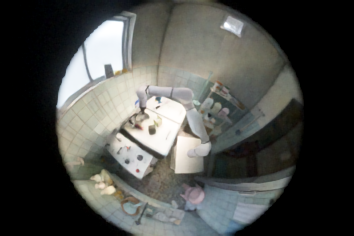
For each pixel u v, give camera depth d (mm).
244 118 767
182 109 981
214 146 1328
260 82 351
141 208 219
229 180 457
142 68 525
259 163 1139
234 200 220
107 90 292
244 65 354
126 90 500
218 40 285
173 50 527
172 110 961
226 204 246
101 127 333
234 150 1154
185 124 1506
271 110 290
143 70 558
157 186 691
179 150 671
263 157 1086
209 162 1175
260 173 830
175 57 598
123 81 409
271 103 288
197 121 383
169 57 612
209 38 303
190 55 536
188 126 1524
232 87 622
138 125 608
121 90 439
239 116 846
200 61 559
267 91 337
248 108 677
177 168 543
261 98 457
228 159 1297
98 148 301
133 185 563
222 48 342
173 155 995
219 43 310
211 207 343
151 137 628
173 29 287
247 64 323
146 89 360
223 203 286
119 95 443
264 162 926
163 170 903
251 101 587
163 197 579
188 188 624
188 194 555
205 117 1058
